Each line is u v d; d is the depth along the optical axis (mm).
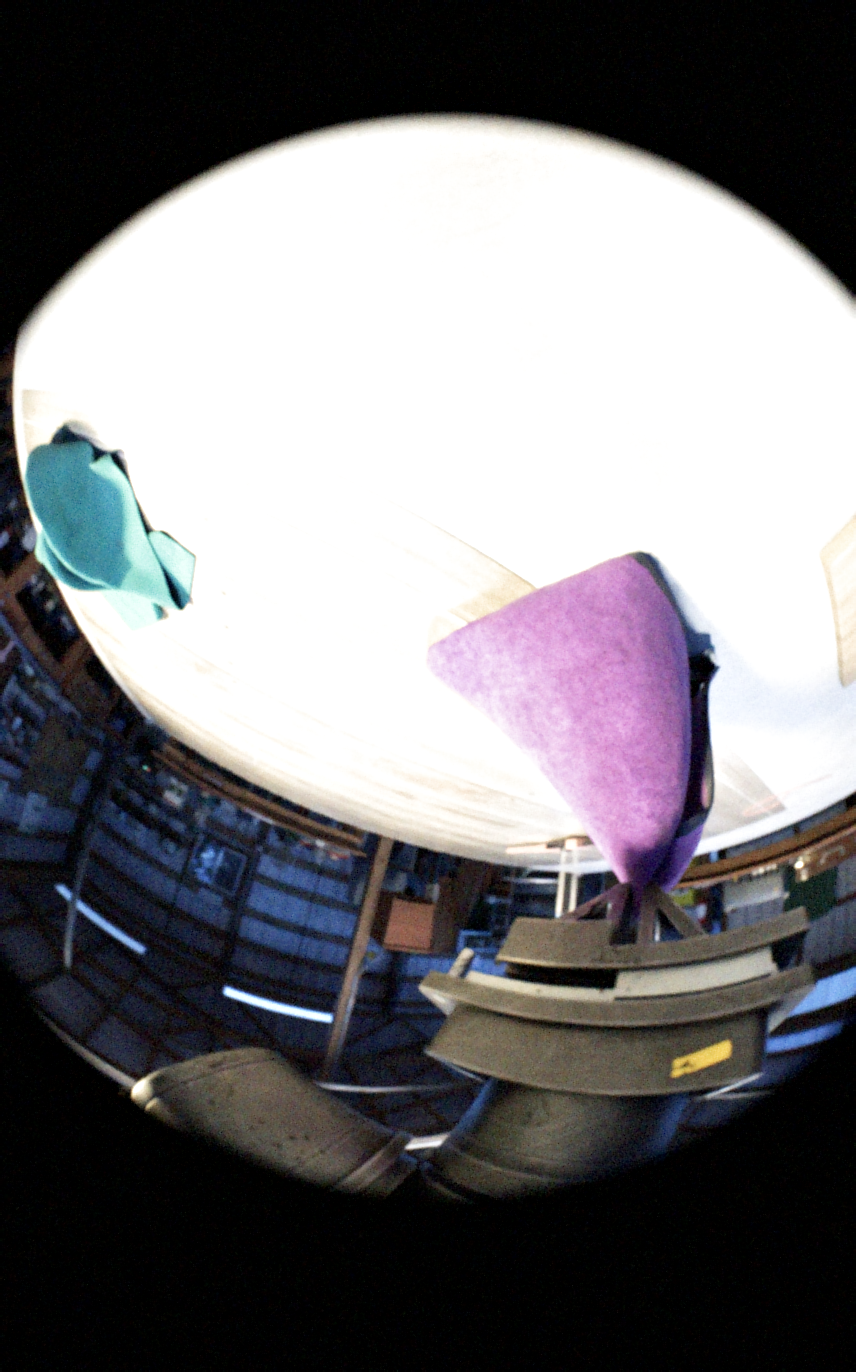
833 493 52
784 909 1283
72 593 242
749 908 1956
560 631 122
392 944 1305
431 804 465
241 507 131
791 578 94
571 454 94
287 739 377
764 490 74
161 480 116
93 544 124
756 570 101
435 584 152
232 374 77
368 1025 2505
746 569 103
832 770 229
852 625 78
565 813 403
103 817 2206
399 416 94
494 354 72
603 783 105
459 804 437
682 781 91
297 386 85
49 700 1338
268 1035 1641
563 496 108
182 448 102
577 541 121
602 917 81
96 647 378
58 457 63
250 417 94
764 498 76
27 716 1003
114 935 909
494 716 162
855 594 67
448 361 76
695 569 113
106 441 86
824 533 68
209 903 2603
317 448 107
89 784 2195
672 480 89
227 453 107
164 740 3398
